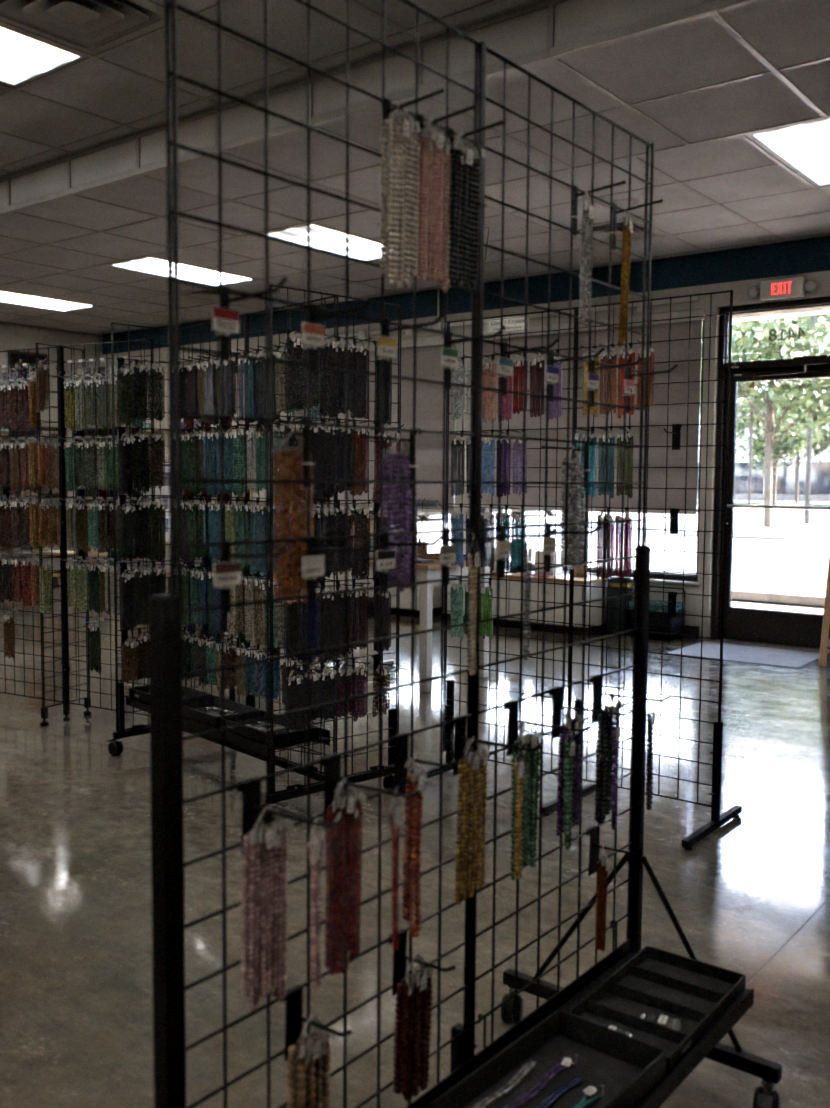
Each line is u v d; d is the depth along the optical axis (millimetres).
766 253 7782
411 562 1584
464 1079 1628
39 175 5950
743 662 7191
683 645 7945
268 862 1285
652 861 3421
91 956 2714
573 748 1712
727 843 3597
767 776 4420
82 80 4665
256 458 4213
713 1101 2098
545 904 3068
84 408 5118
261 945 1287
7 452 5402
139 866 3345
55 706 5674
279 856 1308
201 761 4592
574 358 1796
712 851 3518
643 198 6547
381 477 1485
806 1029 2377
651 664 7109
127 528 4592
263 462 4185
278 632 4128
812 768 4549
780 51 3798
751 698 6014
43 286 9722
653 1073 1680
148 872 3295
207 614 4565
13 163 5902
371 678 6537
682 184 6222
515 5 3902
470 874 1648
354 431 3875
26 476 5268
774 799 4100
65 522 5279
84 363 5150
